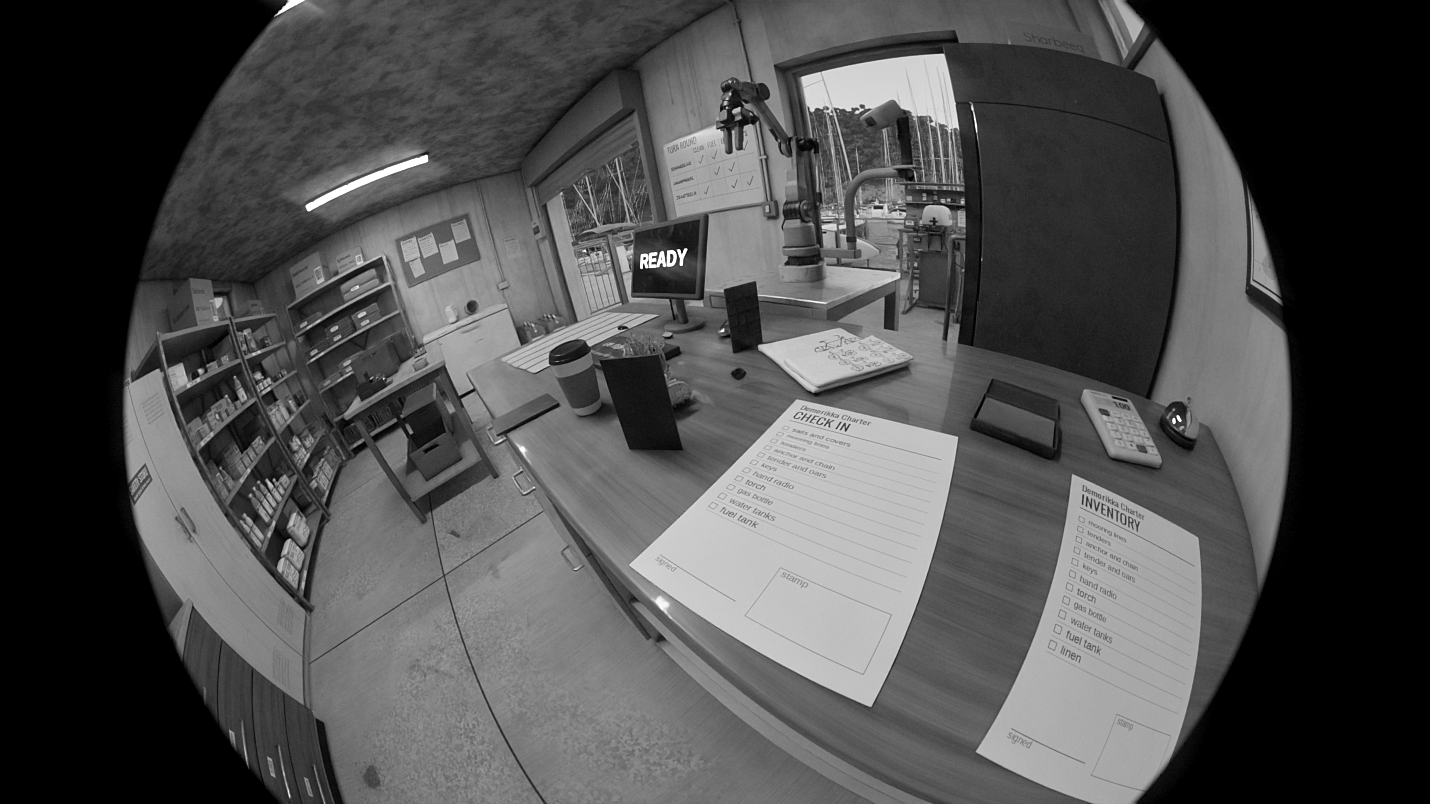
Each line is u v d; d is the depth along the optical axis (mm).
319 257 1921
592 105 1925
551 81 1635
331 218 1801
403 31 452
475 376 827
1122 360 423
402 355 1990
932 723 117
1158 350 325
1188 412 151
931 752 101
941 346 523
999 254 588
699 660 639
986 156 487
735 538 275
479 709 762
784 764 609
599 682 900
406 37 504
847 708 143
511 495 1844
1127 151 196
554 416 527
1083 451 244
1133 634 78
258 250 1072
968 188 563
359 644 879
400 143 1458
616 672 933
